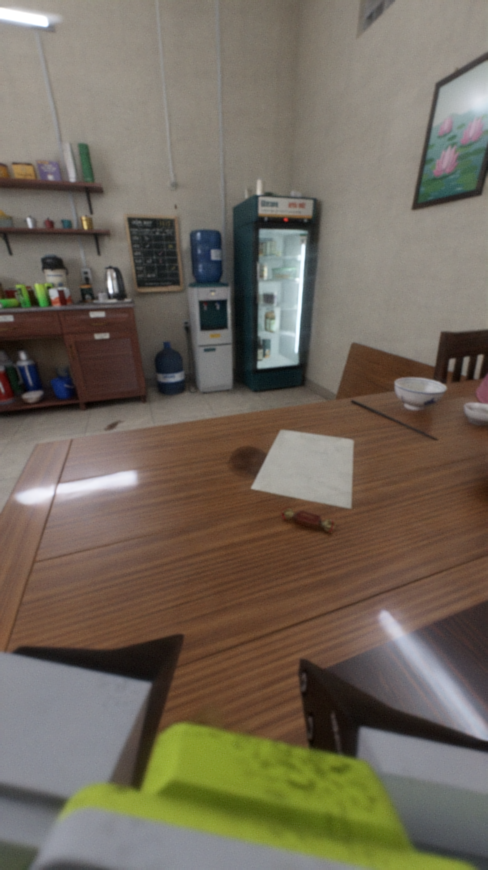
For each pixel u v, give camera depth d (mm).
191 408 2734
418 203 1699
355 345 2301
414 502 473
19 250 2477
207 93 2439
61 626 312
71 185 2262
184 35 2267
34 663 73
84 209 2498
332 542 405
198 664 281
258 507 467
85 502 481
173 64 2312
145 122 2396
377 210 1994
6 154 2235
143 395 2811
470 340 1076
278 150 2744
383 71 1802
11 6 1973
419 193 1695
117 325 2480
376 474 539
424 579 355
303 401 2852
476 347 1096
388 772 61
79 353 2477
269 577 360
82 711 62
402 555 385
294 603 331
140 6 2142
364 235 2131
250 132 2628
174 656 108
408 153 1730
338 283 2469
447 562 375
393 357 1976
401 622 312
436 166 1585
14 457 2035
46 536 420
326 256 2562
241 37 2366
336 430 689
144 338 3045
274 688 264
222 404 2809
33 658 78
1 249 2441
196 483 521
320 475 536
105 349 2532
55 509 468
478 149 1395
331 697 90
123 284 2541
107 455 605
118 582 356
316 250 2680
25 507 473
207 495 493
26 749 52
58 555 391
